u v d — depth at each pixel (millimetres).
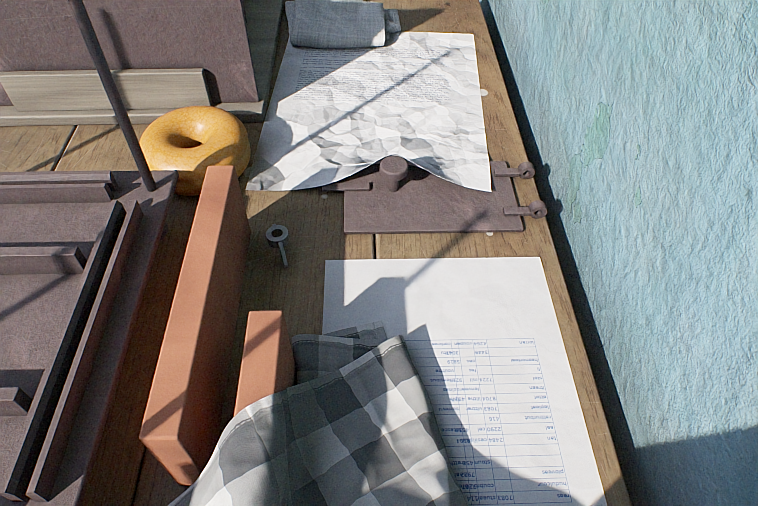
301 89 579
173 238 446
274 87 581
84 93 521
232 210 386
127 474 327
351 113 553
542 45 536
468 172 488
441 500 290
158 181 428
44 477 273
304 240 445
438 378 368
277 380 291
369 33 621
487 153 512
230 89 533
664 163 321
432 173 464
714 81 273
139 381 365
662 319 326
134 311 352
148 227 397
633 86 357
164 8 470
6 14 469
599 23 406
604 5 397
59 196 407
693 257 293
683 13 298
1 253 355
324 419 325
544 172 537
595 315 422
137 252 382
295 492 289
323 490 294
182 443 275
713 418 277
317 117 548
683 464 305
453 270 426
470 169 491
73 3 308
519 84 617
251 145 521
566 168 479
